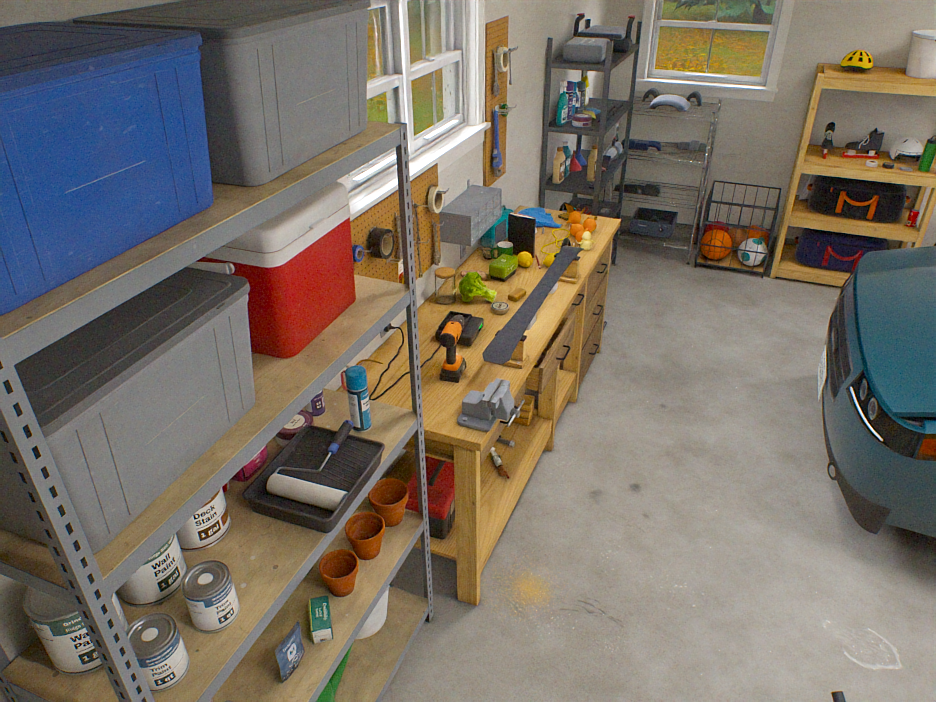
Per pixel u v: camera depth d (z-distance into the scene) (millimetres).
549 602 2931
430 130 3142
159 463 1311
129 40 1122
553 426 3652
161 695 1494
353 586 2276
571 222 4043
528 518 3335
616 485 3524
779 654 2725
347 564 2305
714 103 5434
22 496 1155
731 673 2658
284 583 1741
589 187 4586
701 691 2597
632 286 5374
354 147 1659
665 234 5719
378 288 2067
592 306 4009
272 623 2188
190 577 1607
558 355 3092
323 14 1474
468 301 3244
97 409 1130
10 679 1525
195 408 1374
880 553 3150
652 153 5487
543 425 3599
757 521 3316
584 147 5627
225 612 1613
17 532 1246
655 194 5612
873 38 4899
